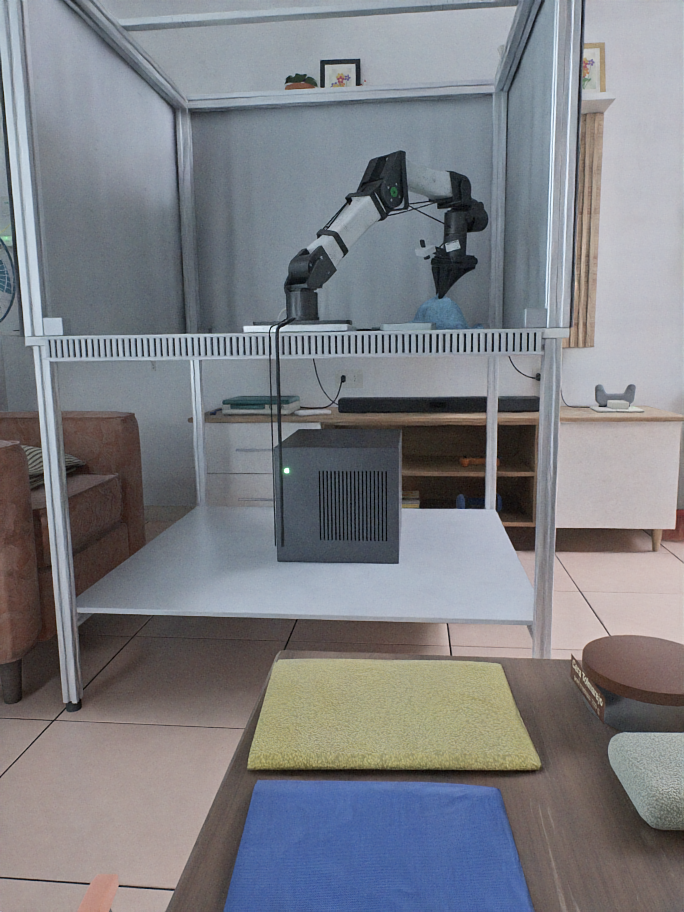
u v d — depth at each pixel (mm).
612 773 436
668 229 2761
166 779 1278
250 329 1346
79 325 1625
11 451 1488
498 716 494
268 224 2319
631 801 410
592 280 2791
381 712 501
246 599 1547
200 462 2433
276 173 2290
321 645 1836
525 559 2534
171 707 1534
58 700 1571
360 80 2720
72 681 1507
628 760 412
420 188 1587
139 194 1975
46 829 1150
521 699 528
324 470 1760
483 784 427
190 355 1324
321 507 1776
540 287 1597
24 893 1016
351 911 326
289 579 1675
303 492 1775
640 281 2803
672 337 2824
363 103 2226
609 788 422
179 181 2282
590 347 2863
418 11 1693
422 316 1778
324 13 1696
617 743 430
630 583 2270
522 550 2645
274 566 1774
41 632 1630
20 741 1410
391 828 380
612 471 2523
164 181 2173
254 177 2295
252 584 1643
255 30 2801
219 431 2651
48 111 1486
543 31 1588
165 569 1763
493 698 518
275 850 365
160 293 2131
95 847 1107
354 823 385
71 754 1361
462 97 2179
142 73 1950
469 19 2714
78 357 1348
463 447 2976
